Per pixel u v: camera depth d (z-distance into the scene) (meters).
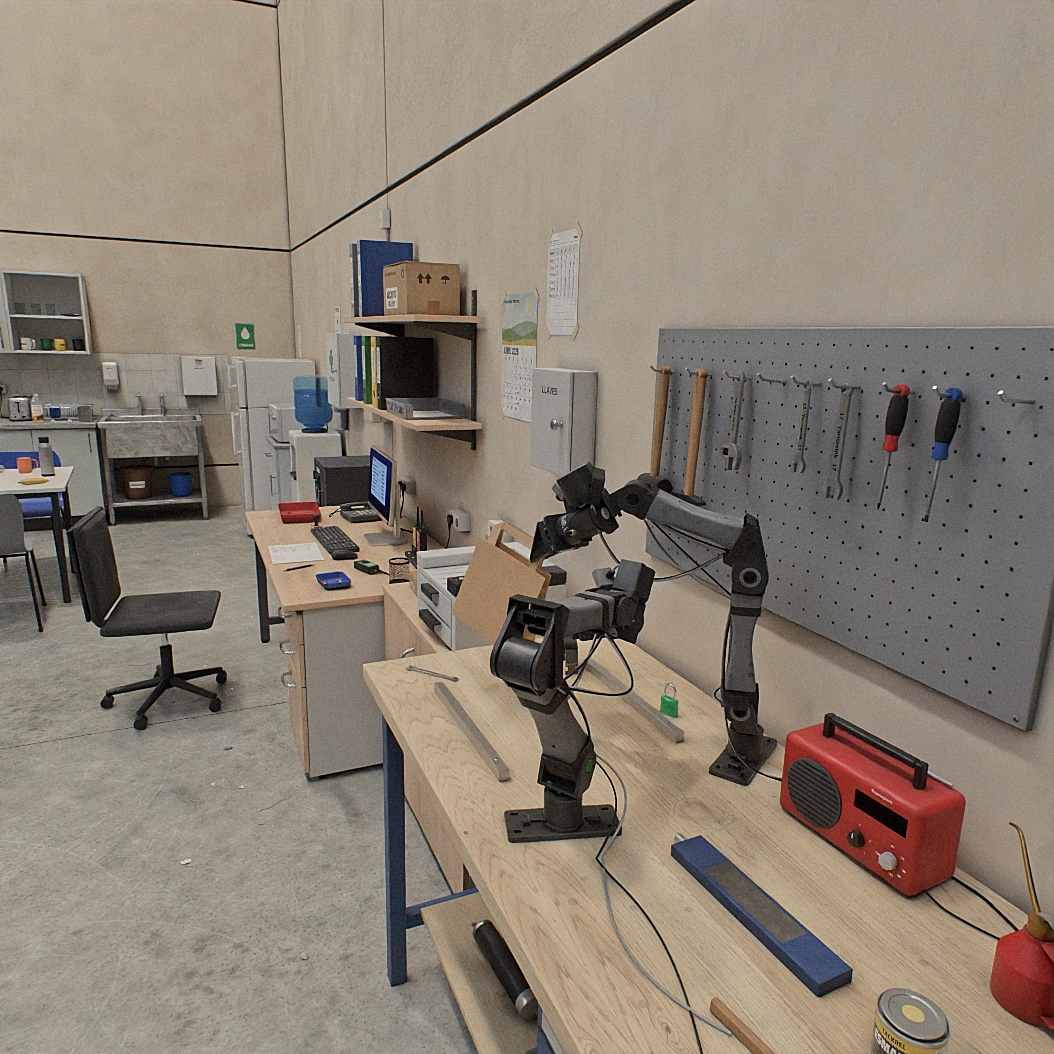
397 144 3.839
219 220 7.073
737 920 1.106
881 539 1.320
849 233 1.356
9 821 2.757
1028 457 1.084
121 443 6.666
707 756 1.534
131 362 7.039
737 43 1.579
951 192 1.179
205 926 2.290
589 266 2.193
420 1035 1.952
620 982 0.996
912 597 1.273
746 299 1.608
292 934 2.265
